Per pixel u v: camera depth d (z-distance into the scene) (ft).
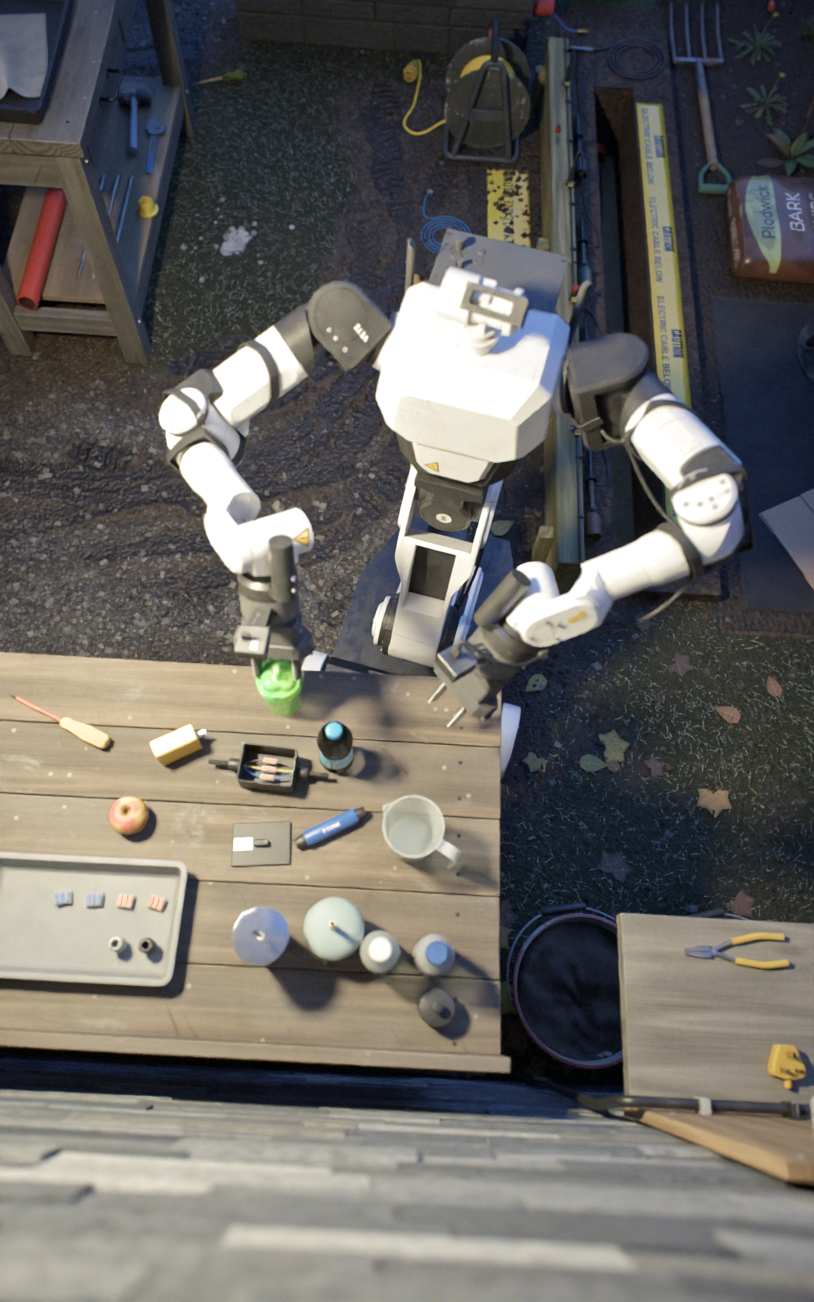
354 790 4.861
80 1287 1.448
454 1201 2.284
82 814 4.766
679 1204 2.378
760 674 8.337
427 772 4.914
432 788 4.880
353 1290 1.498
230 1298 1.431
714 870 7.617
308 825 4.779
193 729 4.819
